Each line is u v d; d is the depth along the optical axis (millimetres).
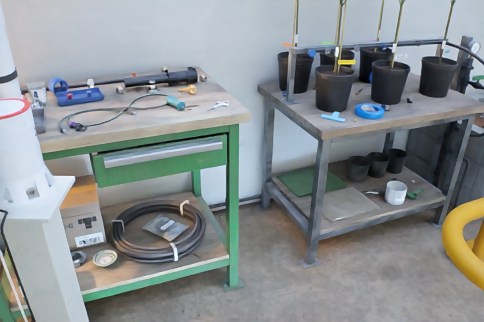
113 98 1563
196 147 1427
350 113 1816
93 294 1604
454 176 2180
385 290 1901
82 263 1701
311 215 1912
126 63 1836
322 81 1761
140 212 1991
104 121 1364
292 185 2278
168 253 1717
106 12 1705
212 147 1452
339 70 1865
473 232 2289
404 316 1768
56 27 1655
